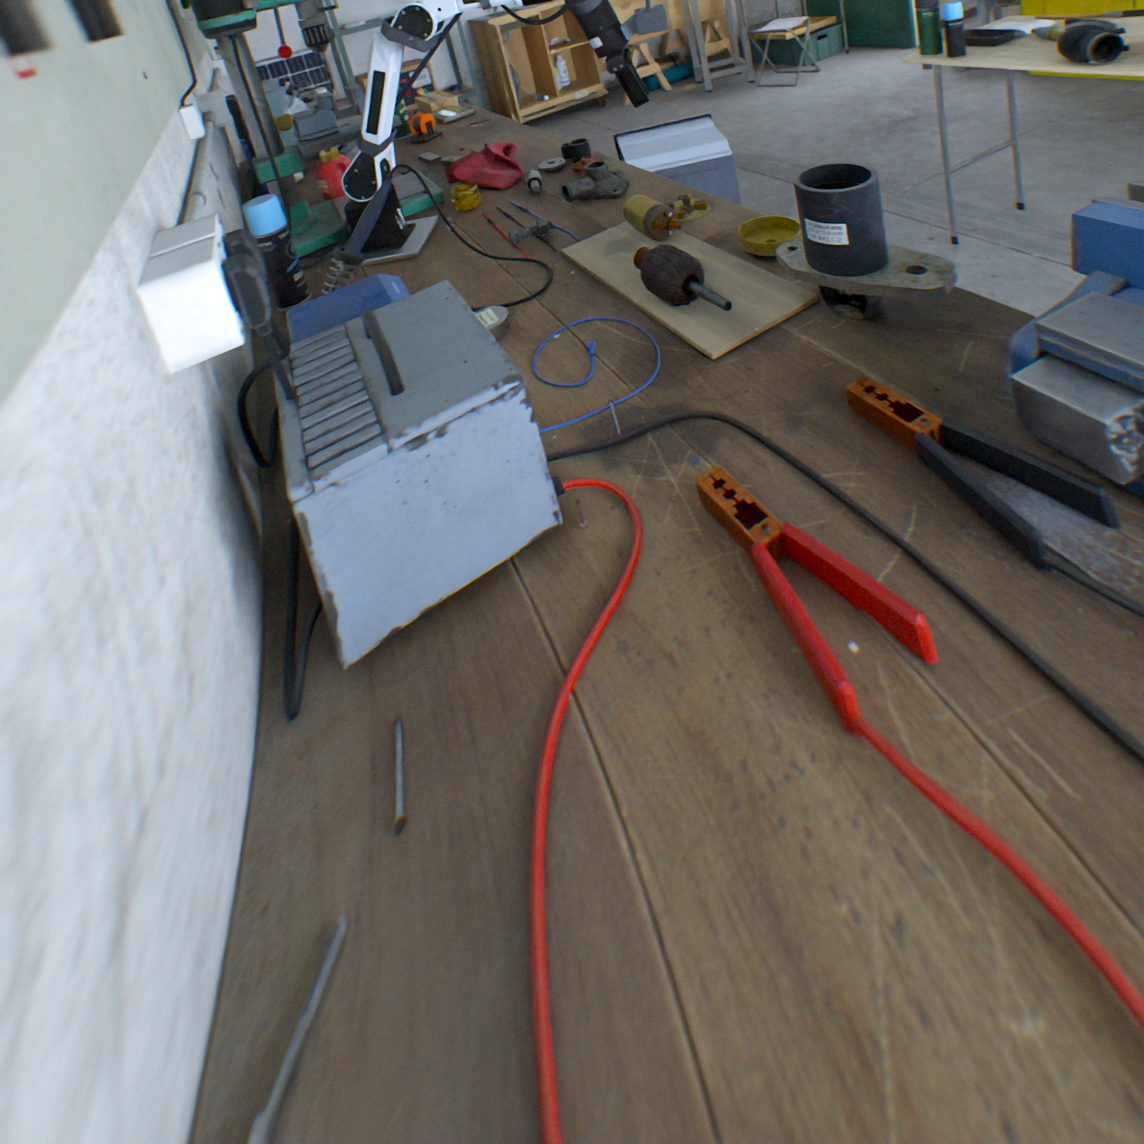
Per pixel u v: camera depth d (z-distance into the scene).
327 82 4.901
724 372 0.678
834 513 0.508
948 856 0.372
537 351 0.779
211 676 0.407
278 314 1.035
